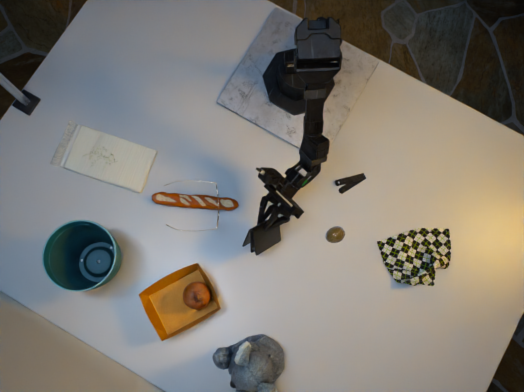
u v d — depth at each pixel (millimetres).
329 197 1408
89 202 1392
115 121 1439
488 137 1451
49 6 2473
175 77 1468
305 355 1324
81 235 1308
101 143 1418
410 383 1316
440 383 1317
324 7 2500
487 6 2519
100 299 1342
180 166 1417
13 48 2427
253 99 1448
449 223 1400
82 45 1482
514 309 1358
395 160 1432
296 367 1318
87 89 1456
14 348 977
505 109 2413
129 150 1411
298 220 1394
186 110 1450
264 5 1518
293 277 1363
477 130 1454
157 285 1315
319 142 1156
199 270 1341
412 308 1353
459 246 1388
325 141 1159
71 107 1445
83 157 1411
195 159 1422
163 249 1371
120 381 1167
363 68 1473
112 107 1447
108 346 1320
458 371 1324
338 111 1446
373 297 1357
